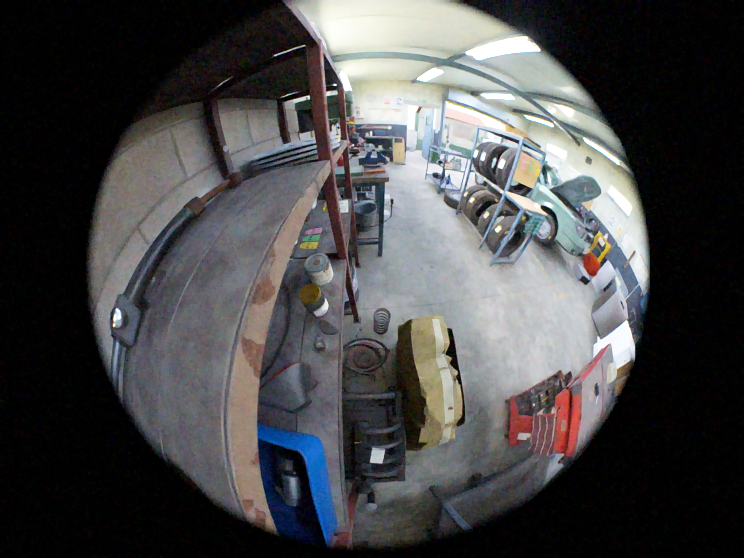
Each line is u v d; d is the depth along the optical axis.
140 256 0.097
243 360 0.085
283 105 0.531
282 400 0.273
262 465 0.156
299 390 0.303
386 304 1.402
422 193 2.841
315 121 0.293
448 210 2.436
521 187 1.234
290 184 0.268
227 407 0.052
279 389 0.281
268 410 0.311
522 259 1.696
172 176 0.152
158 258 0.121
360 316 1.336
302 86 0.409
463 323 1.232
